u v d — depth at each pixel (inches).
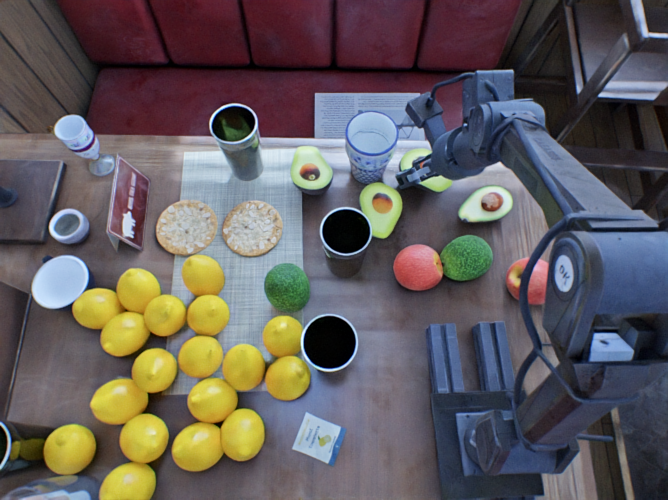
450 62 50.00
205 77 51.69
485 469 20.64
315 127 48.99
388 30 46.60
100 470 26.71
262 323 29.75
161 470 26.72
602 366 13.29
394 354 29.18
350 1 43.86
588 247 12.47
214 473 26.68
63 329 29.65
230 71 52.06
